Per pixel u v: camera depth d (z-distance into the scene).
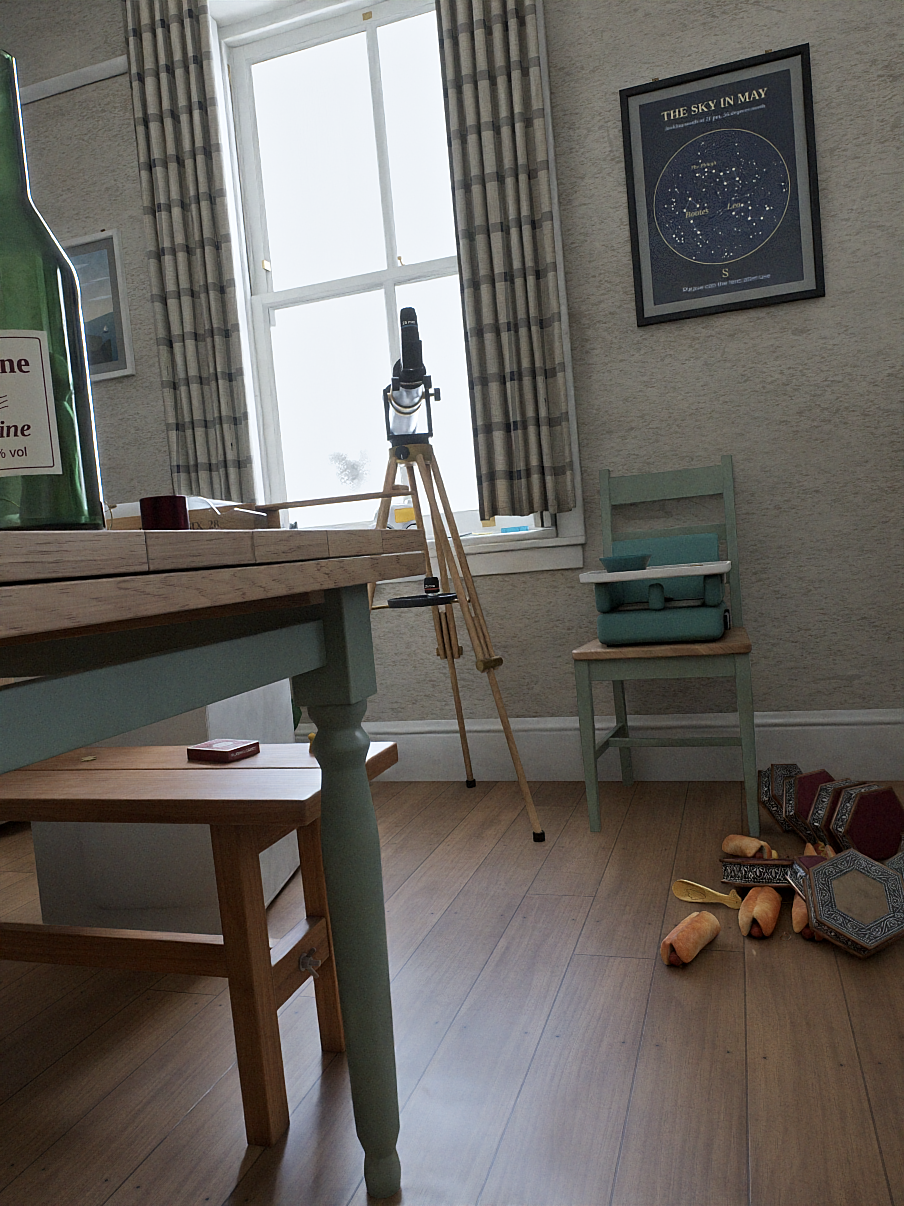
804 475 2.421
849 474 2.385
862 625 2.405
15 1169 1.107
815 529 2.423
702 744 2.258
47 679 0.570
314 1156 1.082
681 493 2.476
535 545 2.641
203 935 1.275
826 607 2.430
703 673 2.071
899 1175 0.965
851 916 1.442
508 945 1.608
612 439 2.576
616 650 2.118
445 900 1.843
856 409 2.367
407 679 2.841
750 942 1.536
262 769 1.202
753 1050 1.219
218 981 1.569
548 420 2.490
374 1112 0.988
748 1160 1.009
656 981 1.431
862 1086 1.121
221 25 3.140
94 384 3.129
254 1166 1.073
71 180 3.090
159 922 1.660
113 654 1.067
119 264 3.031
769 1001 1.341
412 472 2.398
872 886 1.470
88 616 0.496
